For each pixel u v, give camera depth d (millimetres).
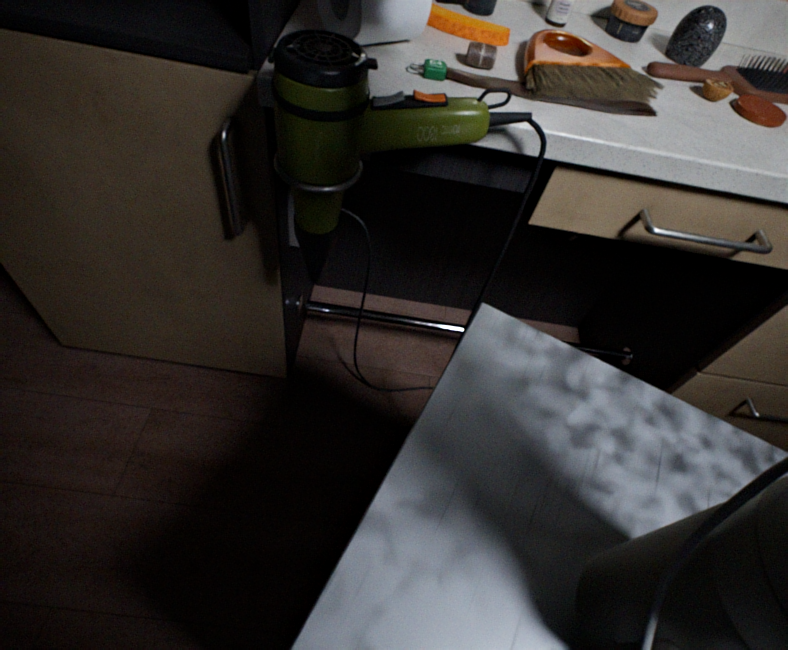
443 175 614
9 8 502
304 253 583
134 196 686
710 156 535
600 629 300
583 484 386
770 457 428
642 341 1074
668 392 961
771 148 570
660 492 392
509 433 404
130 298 883
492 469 382
